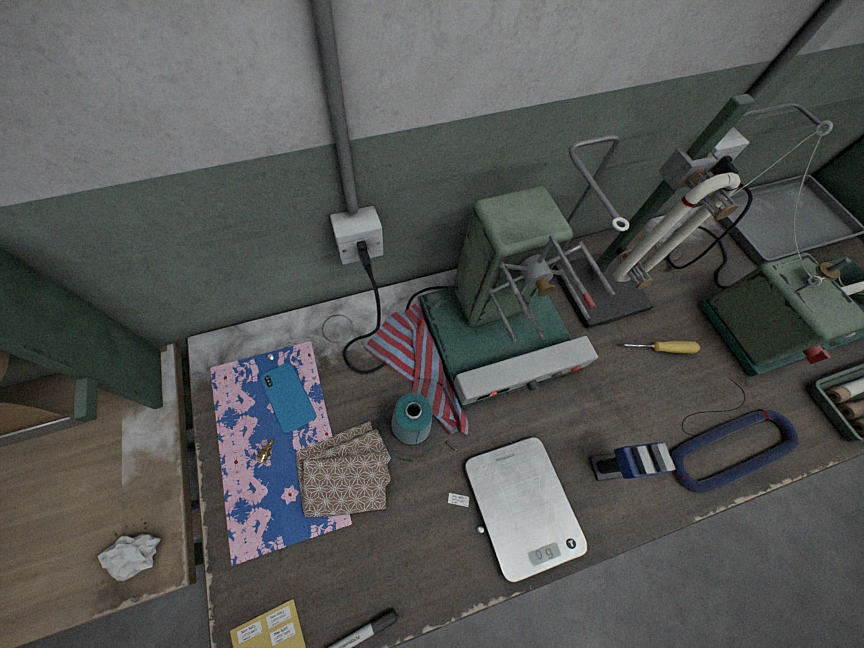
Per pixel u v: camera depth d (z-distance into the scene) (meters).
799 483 1.601
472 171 0.685
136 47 0.383
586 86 0.597
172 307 0.763
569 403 0.822
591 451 0.780
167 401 0.818
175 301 0.749
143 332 0.806
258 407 0.797
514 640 1.345
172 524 0.719
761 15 0.581
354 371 0.839
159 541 0.699
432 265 0.928
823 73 0.746
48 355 0.547
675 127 0.752
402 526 0.711
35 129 0.418
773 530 1.521
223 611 0.648
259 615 0.647
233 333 0.870
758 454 0.787
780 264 0.764
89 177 0.483
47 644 1.303
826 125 0.920
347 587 0.667
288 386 0.808
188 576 0.685
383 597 0.663
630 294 0.920
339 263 0.805
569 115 0.639
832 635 1.378
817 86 0.777
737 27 0.587
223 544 0.690
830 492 1.589
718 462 0.778
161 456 0.770
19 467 0.754
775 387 0.851
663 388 0.843
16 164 0.444
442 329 0.856
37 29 0.349
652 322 0.914
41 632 0.644
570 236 0.622
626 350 0.880
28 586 0.671
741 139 0.787
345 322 0.890
